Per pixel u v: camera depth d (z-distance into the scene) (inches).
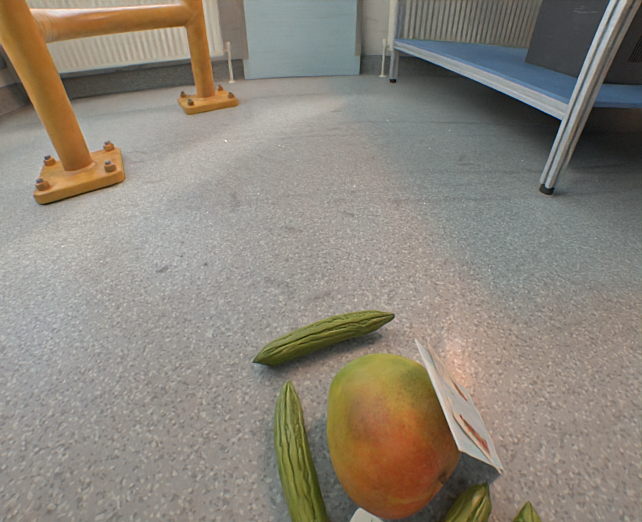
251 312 18.98
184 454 12.76
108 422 13.56
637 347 16.62
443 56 45.09
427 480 9.12
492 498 11.44
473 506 10.32
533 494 11.44
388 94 58.83
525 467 12.25
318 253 23.11
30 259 22.32
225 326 18.16
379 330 18.08
